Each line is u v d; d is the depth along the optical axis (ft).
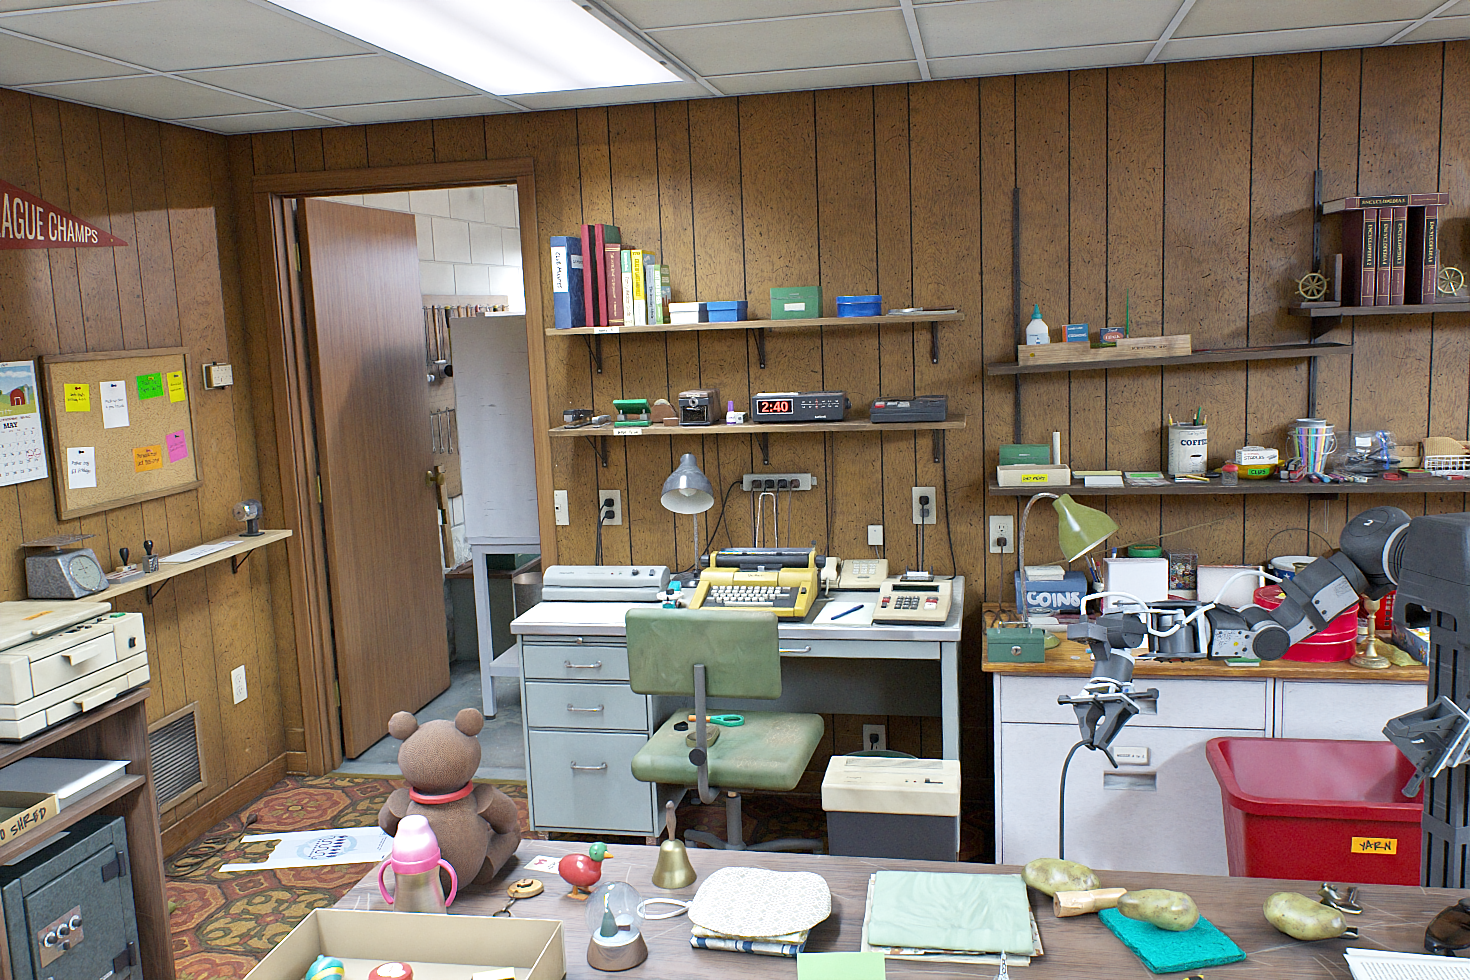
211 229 12.801
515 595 20.010
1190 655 6.026
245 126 12.619
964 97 11.493
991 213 11.599
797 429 11.401
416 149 12.653
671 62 10.079
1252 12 9.250
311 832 12.414
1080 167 11.378
